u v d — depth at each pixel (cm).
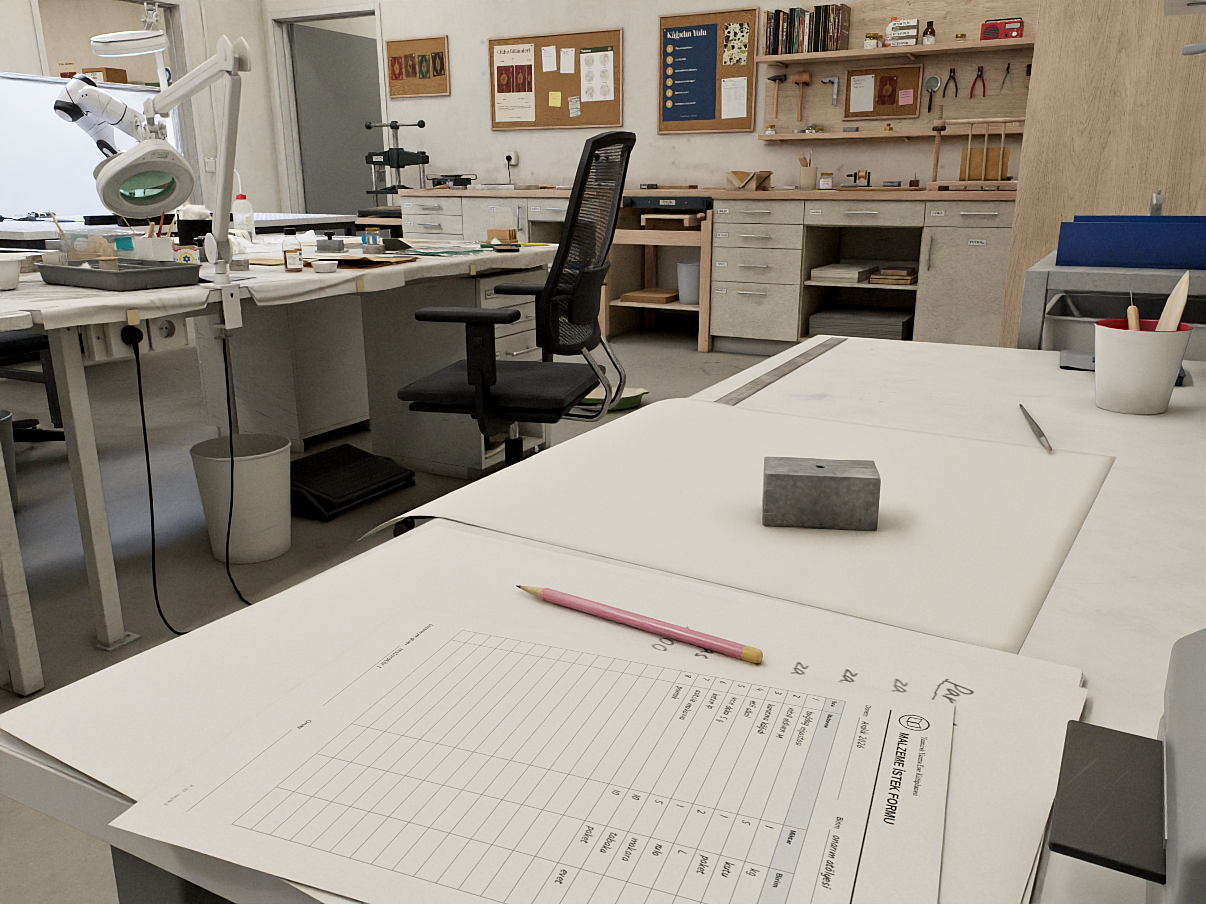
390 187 690.5
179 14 693.5
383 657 50.3
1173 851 26.9
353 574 61.0
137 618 229.0
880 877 34.5
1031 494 77.0
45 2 1033.8
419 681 47.9
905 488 78.5
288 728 43.9
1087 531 69.2
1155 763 33.9
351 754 41.9
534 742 42.7
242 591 243.3
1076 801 31.9
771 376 121.8
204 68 199.4
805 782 39.9
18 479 333.8
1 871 146.9
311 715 44.9
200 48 711.4
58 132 519.3
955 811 38.3
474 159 695.7
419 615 55.0
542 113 659.7
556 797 39.0
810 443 91.7
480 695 46.6
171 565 259.8
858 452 88.7
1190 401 107.8
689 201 569.8
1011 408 105.1
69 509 303.7
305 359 359.8
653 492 77.7
